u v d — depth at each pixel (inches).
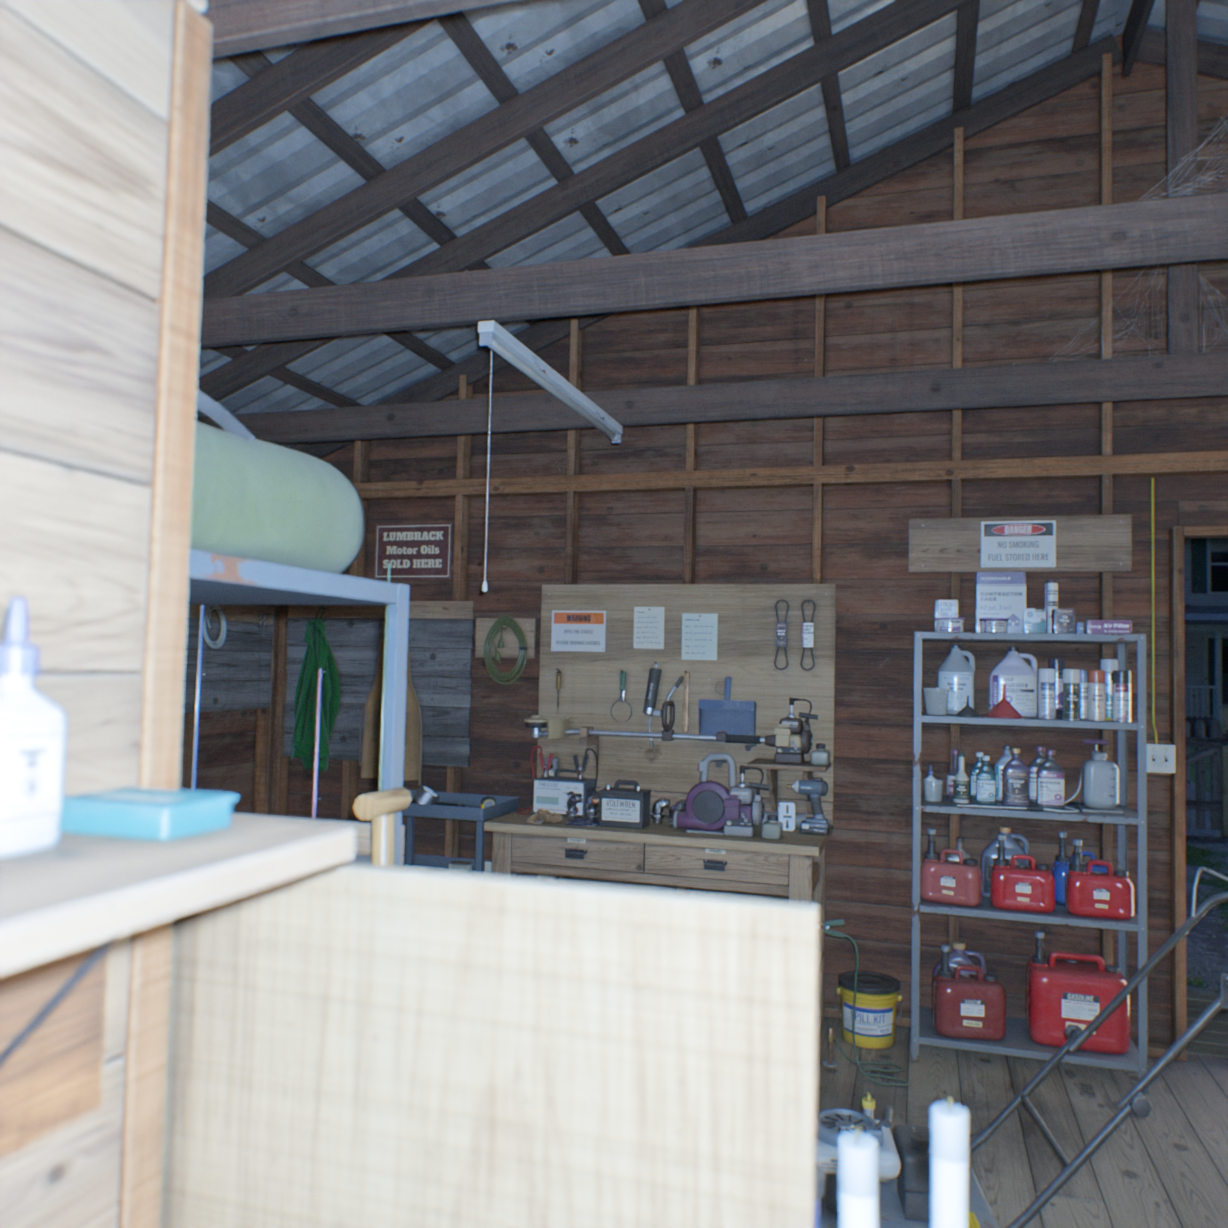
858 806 178.29
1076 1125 134.67
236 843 21.62
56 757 20.65
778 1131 24.84
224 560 40.48
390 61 122.12
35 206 25.34
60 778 20.81
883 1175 97.26
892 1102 140.46
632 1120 25.95
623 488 190.88
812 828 164.16
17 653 20.01
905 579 178.08
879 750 177.76
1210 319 165.78
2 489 24.49
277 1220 28.88
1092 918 150.17
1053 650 170.18
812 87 156.95
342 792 205.48
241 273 145.95
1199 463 161.90
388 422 164.77
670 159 151.82
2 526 24.50
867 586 179.92
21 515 25.01
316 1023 28.85
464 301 107.92
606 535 195.14
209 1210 29.57
